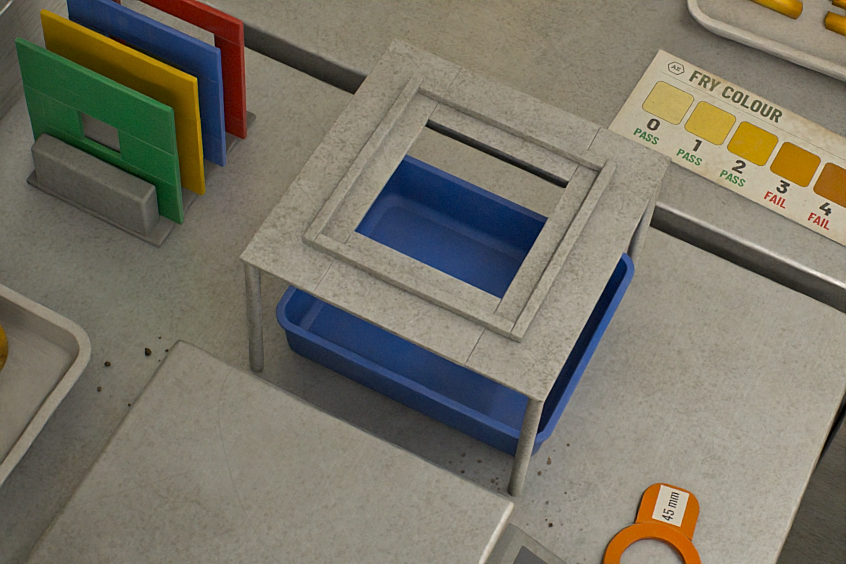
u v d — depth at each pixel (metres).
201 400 0.973
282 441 0.964
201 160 1.139
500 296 1.158
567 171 1.060
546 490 1.074
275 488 0.945
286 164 1.205
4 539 0.998
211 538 0.920
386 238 1.175
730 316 1.177
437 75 1.094
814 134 1.289
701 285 1.190
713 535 1.070
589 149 1.074
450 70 1.098
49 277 1.119
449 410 1.065
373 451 0.969
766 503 1.090
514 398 1.110
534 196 1.218
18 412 1.050
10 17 1.143
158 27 1.092
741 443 1.115
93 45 1.087
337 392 1.097
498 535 0.948
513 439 1.056
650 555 1.056
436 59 1.103
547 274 1.002
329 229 1.008
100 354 1.089
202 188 1.164
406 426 1.089
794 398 1.143
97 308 1.110
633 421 1.115
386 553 0.930
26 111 1.202
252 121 1.220
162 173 1.111
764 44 1.314
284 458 0.958
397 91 1.081
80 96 1.084
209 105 1.135
